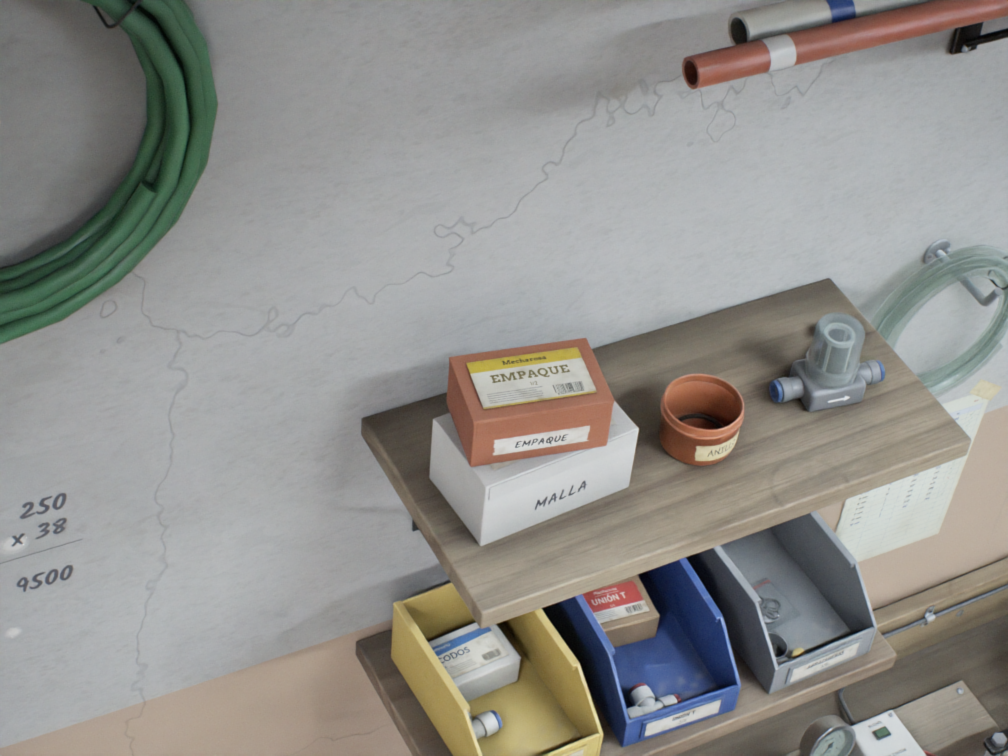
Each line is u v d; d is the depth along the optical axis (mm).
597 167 1398
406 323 1416
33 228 1198
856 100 1480
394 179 1314
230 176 1245
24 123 1142
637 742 1593
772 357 1538
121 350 1303
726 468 1448
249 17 1167
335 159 1278
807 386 1488
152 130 1151
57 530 1391
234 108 1209
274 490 1472
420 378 1464
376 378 1441
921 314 1718
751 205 1507
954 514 1995
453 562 1365
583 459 1371
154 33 1091
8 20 1088
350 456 1487
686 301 1550
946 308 1731
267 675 1628
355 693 1706
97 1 1058
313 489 1493
